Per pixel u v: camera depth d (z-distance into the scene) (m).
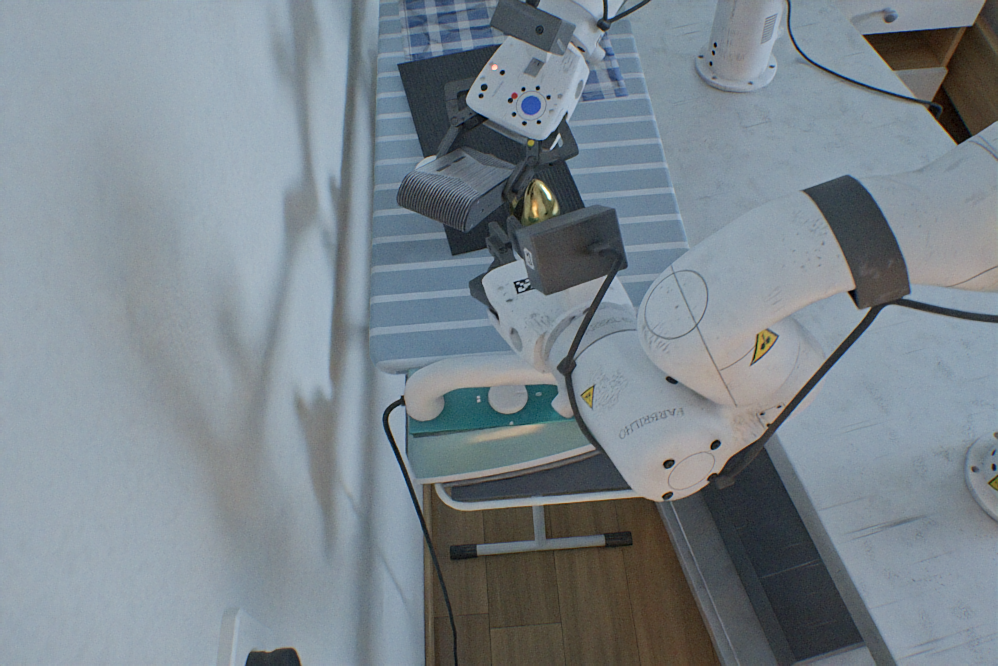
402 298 0.901
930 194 0.411
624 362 0.522
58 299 0.349
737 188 1.107
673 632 1.509
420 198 0.721
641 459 0.481
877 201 0.410
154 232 0.453
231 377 0.559
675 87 1.231
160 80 0.480
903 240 0.398
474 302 0.893
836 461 0.874
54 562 0.329
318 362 0.823
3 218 0.315
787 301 0.406
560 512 1.652
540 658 1.493
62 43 0.370
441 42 1.158
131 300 0.418
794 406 0.463
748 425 0.496
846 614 1.279
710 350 0.429
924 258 0.398
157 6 0.485
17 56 0.334
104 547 0.370
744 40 1.156
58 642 0.327
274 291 0.684
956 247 0.400
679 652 1.489
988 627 0.771
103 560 0.368
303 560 0.703
